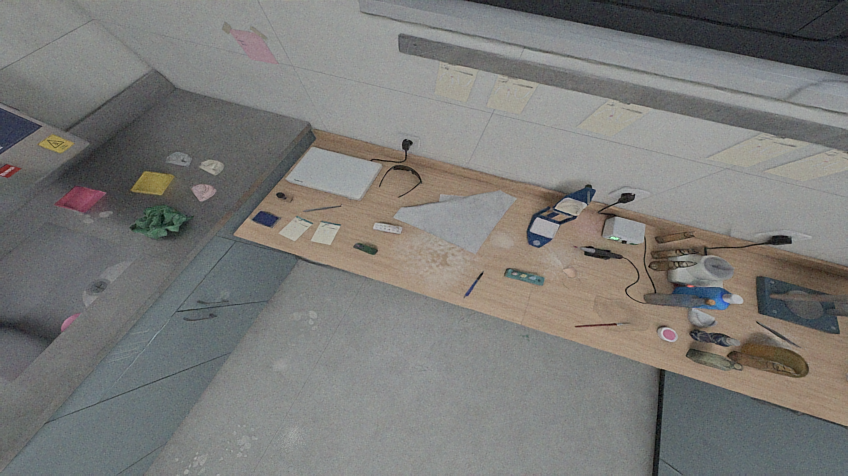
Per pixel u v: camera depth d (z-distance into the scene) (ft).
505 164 3.017
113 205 2.835
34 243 2.720
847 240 2.519
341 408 4.438
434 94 2.285
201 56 2.759
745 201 2.418
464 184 3.457
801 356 2.466
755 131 1.739
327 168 3.356
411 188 3.406
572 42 1.471
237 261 3.472
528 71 1.768
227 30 2.276
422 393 4.564
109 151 3.132
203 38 2.478
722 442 3.463
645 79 1.626
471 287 2.859
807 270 3.092
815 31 1.290
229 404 4.415
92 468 2.846
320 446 4.217
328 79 2.510
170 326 2.927
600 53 1.483
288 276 5.350
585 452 4.287
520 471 4.161
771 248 2.993
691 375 2.588
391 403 4.489
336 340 4.877
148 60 3.150
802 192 2.117
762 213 2.508
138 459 3.494
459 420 4.417
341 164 3.389
